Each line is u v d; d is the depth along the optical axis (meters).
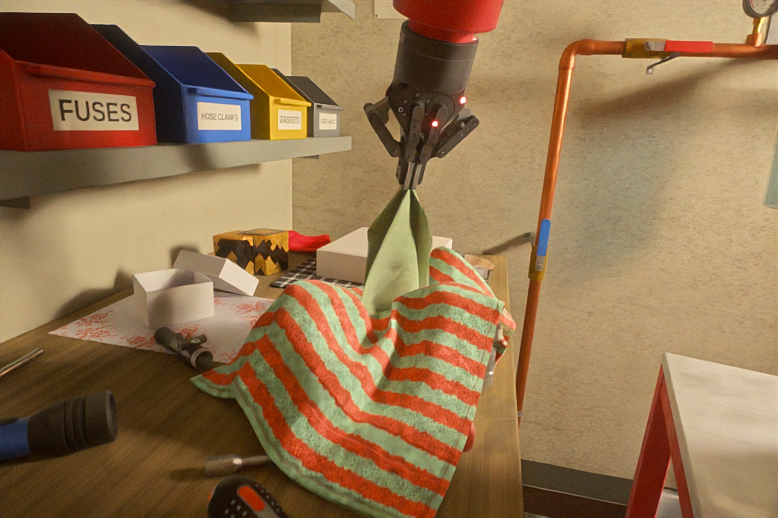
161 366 0.533
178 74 0.638
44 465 0.379
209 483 0.369
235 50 0.997
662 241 1.174
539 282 1.113
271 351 0.422
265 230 0.871
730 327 1.192
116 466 0.381
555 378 1.331
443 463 0.382
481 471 0.397
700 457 0.398
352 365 0.422
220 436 0.423
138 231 0.777
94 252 0.694
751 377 0.539
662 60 0.987
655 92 1.093
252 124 0.690
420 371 0.434
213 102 0.551
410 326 0.484
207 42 0.901
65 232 0.643
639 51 0.940
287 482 0.374
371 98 1.240
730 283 1.165
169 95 0.499
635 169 1.145
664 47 0.912
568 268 1.243
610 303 1.243
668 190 1.141
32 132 0.337
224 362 0.548
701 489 0.362
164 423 0.437
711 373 0.543
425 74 0.426
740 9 1.017
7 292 0.573
